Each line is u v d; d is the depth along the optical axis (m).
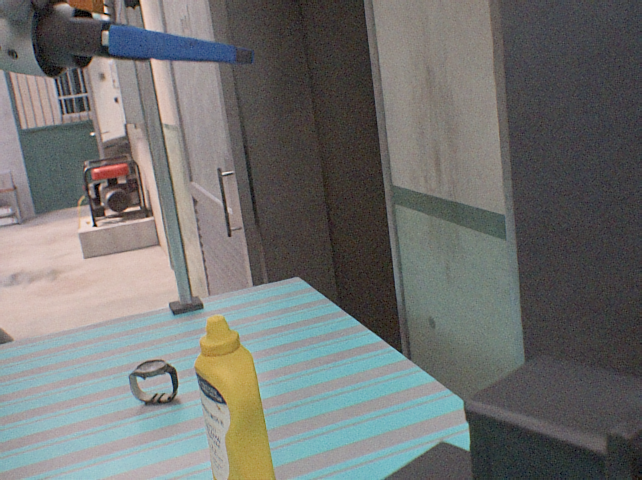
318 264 2.157
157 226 6.304
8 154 8.833
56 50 0.603
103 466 0.846
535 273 0.798
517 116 0.757
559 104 0.771
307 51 2.178
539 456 0.406
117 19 5.279
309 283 2.157
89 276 5.611
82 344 1.279
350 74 2.235
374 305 2.398
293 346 1.138
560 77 0.766
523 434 0.406
